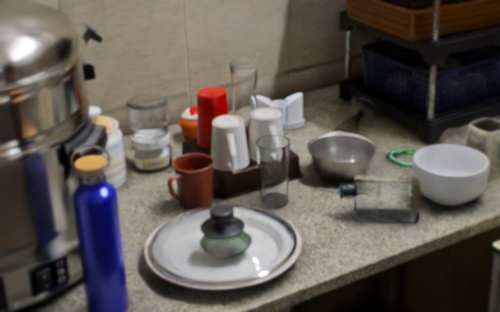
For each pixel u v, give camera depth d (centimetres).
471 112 191.0
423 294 245.4
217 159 165.0
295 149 186.2
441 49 178.7
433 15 180.9
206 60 200.9
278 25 208.8
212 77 203.5
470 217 155.7
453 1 184.2
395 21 183.4
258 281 132.7
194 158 163.6
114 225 123.6
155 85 195.7
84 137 132.7
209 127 173.2
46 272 128.7
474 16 188.0
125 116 194.2
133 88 192.9
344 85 211.4
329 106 210.4
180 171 156.8
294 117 196.4
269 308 132.6
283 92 216.7
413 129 195.4
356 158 177.2
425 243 147.9
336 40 220.3
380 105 199.5
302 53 215.7
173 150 187.2
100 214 121.3
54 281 131.2
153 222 156.6
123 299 129.0
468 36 185.8
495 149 167.2
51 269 130.1
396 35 187.9
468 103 196.8
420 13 178.6
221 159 164.5
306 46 215.7
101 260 124.2
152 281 138.0
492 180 169.8
